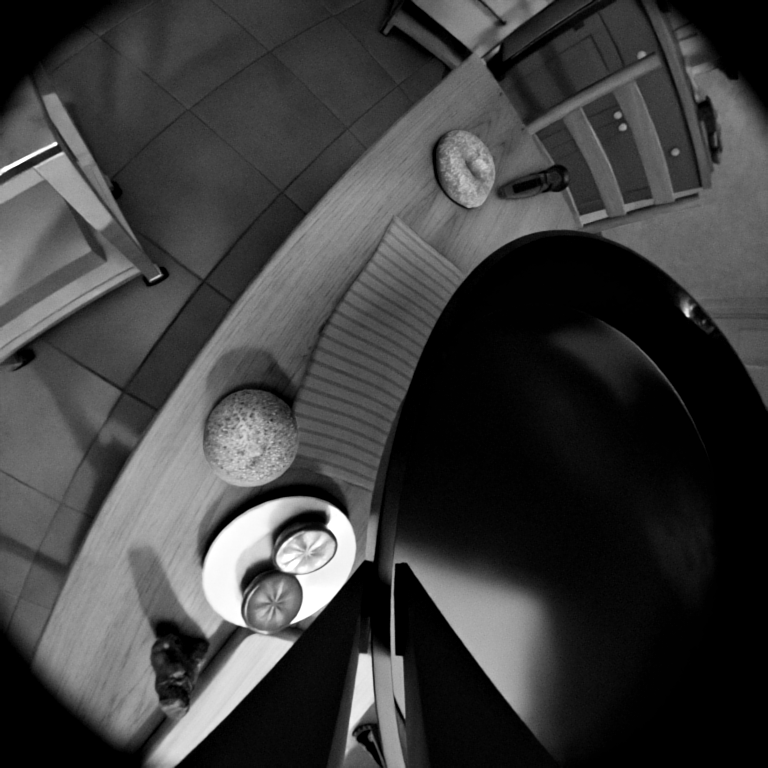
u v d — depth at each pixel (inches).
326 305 9.88
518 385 6.65
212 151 30.78
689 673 4.84
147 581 7.44
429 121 11.36
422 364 3.41
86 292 20.30
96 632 6.52
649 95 34.15
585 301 8.21
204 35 27.32
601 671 4.49
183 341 31.86
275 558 8.43
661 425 7.75
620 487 6.40
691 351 7.88
